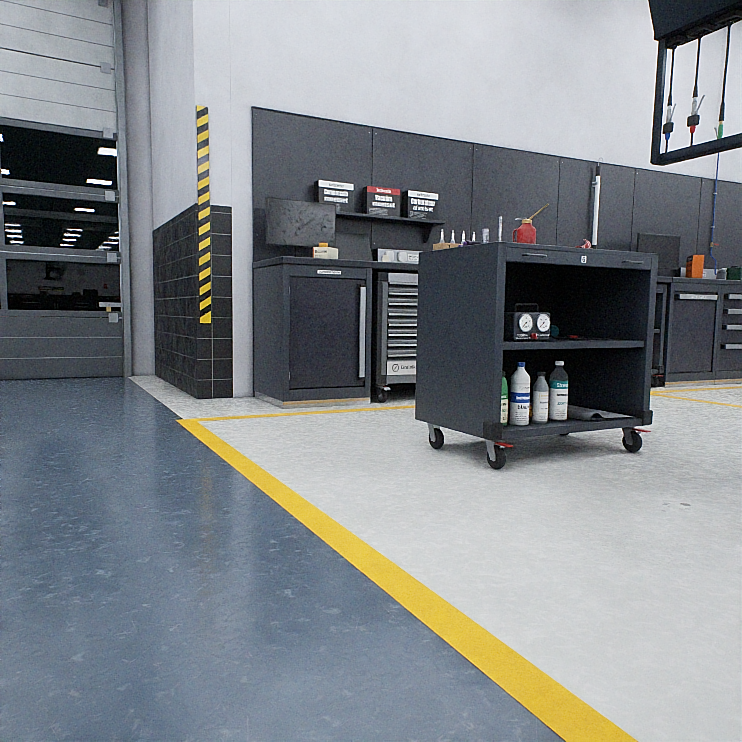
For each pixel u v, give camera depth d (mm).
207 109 4531
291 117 4799
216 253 4654
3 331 5703
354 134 5038
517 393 2785
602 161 6168
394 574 1594
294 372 4292
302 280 4262
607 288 3209
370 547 1773
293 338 4269
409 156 5274
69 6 5731
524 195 5841
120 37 5884
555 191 5999
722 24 4826
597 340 2994
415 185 5323
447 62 5385
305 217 4655
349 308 4435
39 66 5664
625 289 3116
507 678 1153
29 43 5619
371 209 5034
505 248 2576
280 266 4228
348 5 4951
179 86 4932
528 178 5844
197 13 4463
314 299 4313
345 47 4968
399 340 4638
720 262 7128
